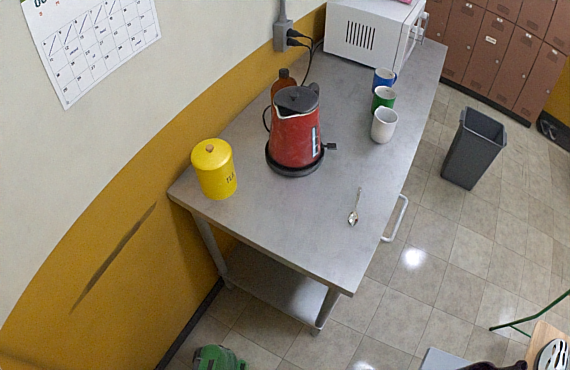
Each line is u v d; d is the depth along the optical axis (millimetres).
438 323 1492
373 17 1096
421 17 1244
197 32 729
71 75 465
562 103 2306
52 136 483
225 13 783
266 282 1414
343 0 1153
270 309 1579
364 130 1060
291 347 1457
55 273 593
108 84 563
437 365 750
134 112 670
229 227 843
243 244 1527
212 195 874
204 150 807
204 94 882
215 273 1507
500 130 1747
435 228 1848
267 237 827
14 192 432
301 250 805
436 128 2384
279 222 853
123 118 646
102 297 790
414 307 1560
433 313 1530
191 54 753
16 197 440
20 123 400
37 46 365
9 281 455
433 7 2219
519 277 1603
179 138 869
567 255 1649
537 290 1529
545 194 1991
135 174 761
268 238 825
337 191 912
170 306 1208
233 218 860
